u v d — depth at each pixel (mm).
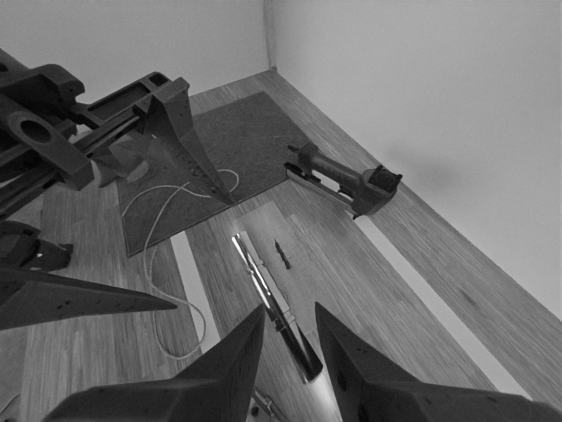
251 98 643
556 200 247
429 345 294
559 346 286
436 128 333
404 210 412
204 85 670
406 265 354
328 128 556
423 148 369
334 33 428
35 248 341
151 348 307
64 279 82
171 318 327
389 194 270
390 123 407
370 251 370
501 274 340
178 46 552
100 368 297
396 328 306
